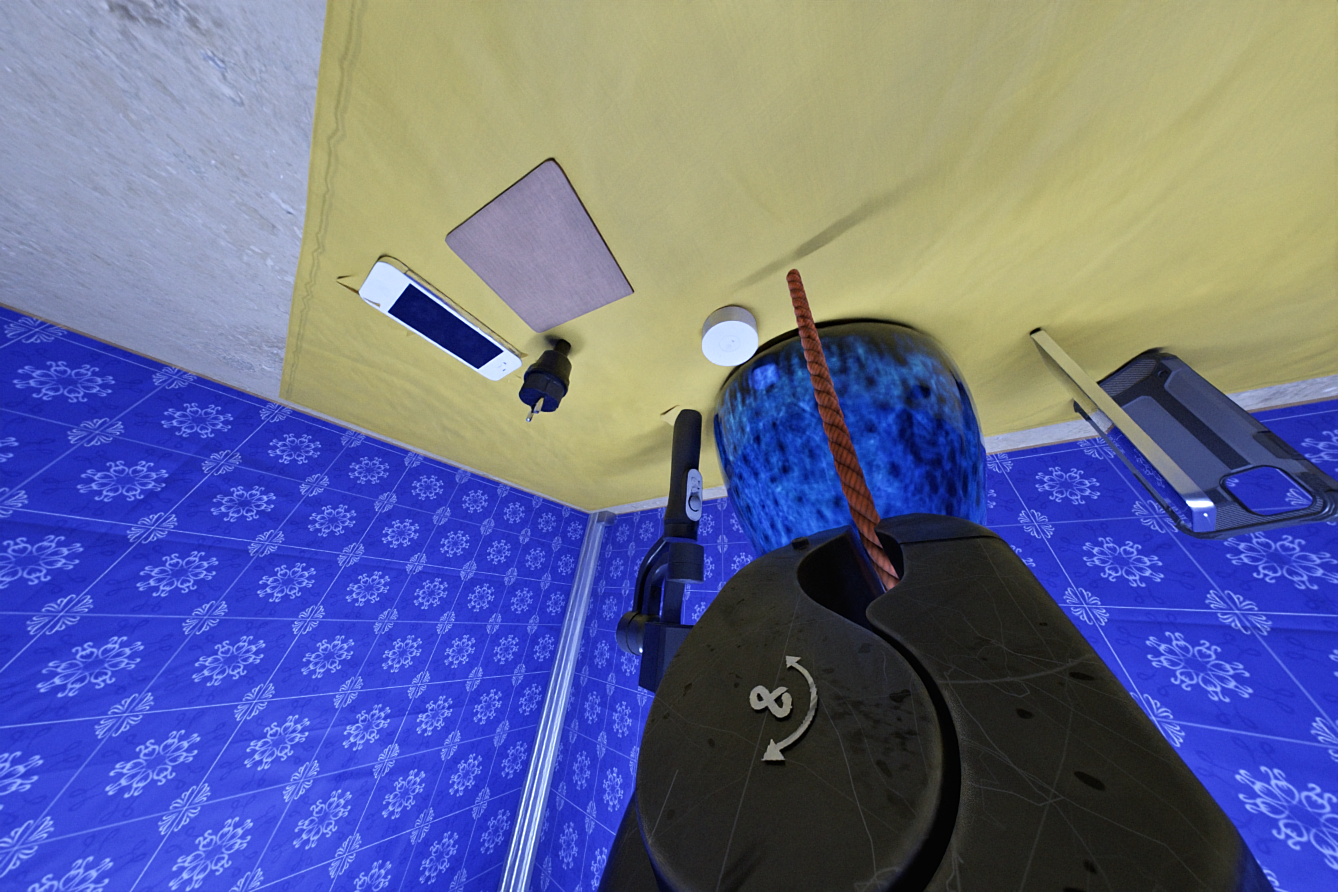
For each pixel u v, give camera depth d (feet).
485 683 1.851
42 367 1.061
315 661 1.364
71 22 0.481
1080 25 0.413
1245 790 0.757
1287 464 0.635
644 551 2.363
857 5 0.413
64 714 0.951
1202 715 0.830
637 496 2.312
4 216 0.768
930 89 0.472
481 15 0.443
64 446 1.056
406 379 1.236
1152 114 0.476
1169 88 0.453
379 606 1.572
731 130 0.528
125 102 0.560
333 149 0.595
